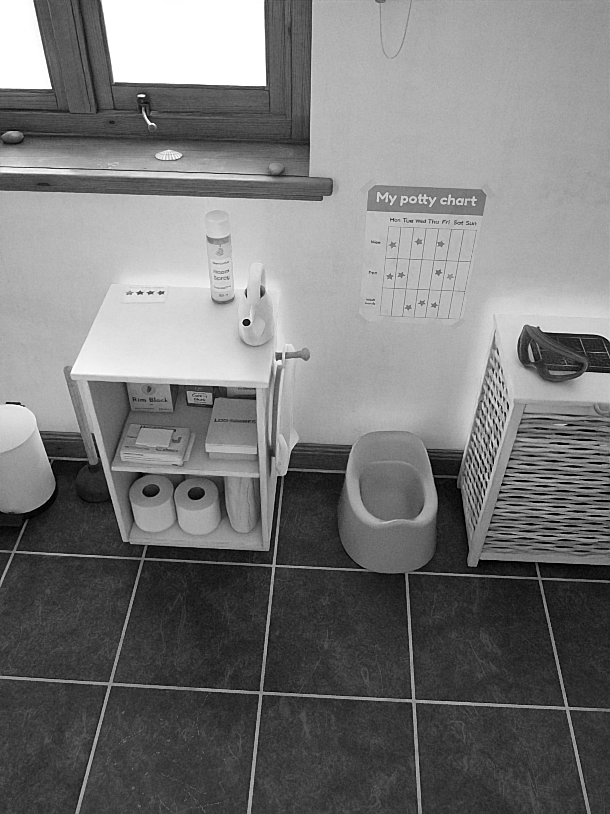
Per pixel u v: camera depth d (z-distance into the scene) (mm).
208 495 1799
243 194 1521
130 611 1744
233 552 1875
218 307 1611
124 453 1629
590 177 1471
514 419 1494
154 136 1624
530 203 1517
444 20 1285
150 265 1667
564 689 1614
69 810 1411
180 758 1490
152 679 1616
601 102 1368
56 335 1822
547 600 1783
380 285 1672
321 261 1639
